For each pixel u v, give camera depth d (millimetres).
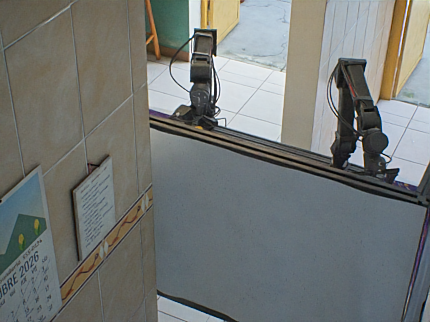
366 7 3754
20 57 1374
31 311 1637
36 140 1492
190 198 2148
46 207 1578
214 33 2787
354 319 2099
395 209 1850
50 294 1690
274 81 4917
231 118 4570
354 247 1963
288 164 1944
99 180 1738
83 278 1830
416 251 1895
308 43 3228
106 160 1750
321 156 2960
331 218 1959
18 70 1379
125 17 1671
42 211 1568
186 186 2128
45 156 1537
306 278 2119
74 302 1823
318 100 3403
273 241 2084
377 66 4424
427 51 5262
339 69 2669
